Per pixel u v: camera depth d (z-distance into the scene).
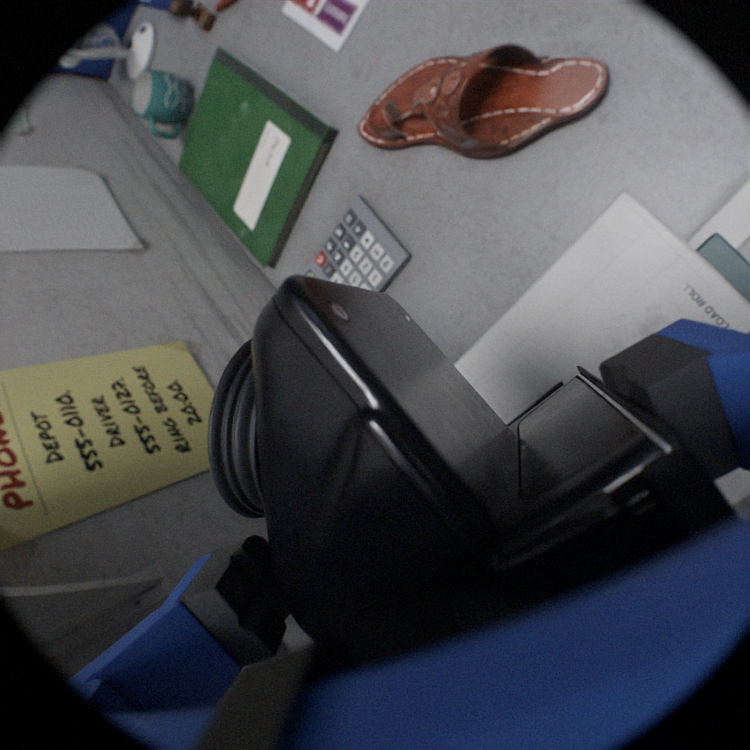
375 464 0.051
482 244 0.393
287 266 0.563
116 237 0.470
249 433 0.072
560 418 0.073
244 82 0.521
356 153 0.459
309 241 0.529
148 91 0.617
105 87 0.800
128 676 0.053
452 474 0.051
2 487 0.231
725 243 0.183
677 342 0.051
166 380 0.371
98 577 0.233
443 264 0.422
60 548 0.231
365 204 0.453
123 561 0.249
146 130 0.744
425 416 0.057
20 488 0.238
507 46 0.289
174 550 0.274
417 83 0.387
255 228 0.559
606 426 0.053
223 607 0.063
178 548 0.276
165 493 0.299
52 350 0.323
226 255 0.581
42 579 0.212
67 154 0.537
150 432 0.326
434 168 0.407
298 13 0.466
